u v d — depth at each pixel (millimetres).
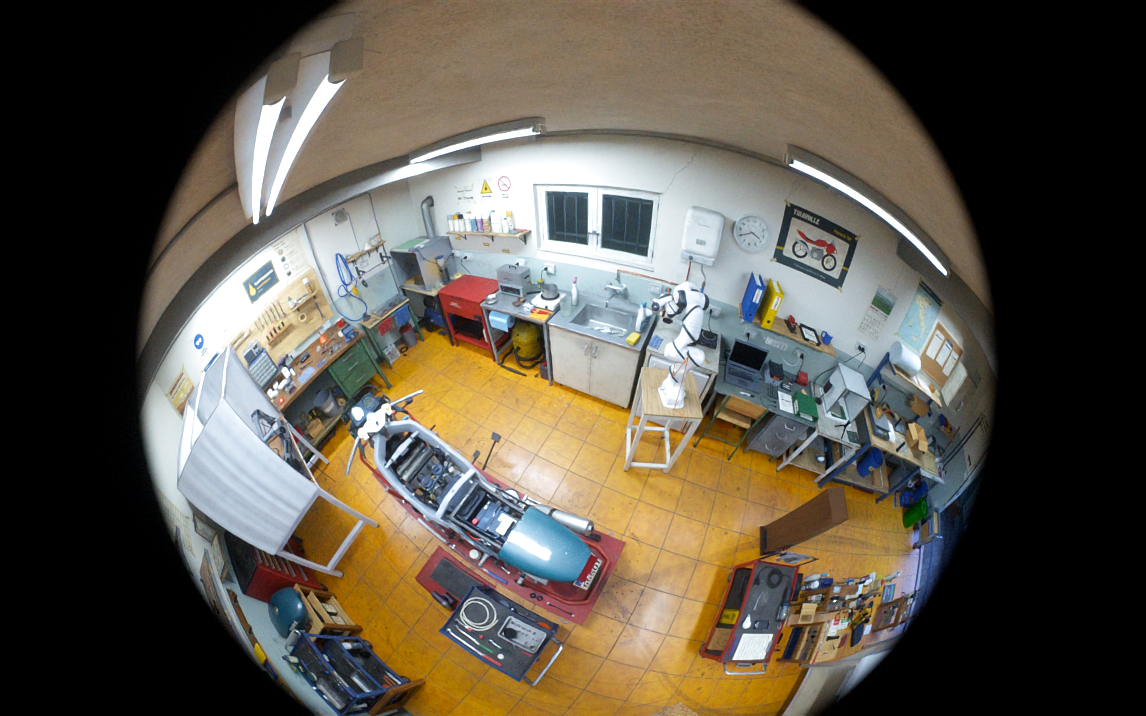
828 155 416
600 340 2205
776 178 1166
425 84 297
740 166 1264
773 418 1825
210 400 734
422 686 716
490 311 2746
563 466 2310
